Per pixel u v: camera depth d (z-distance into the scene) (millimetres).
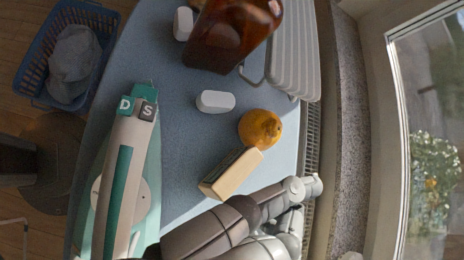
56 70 811
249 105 378
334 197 505
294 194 112
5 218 744
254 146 295
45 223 842
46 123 893
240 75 366
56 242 846
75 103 1006
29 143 708
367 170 561
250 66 394
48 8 990
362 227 518
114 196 142
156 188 238
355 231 503
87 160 262
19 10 901
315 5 802
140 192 217
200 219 88
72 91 932
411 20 469
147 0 335
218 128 347
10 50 868
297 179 119
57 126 915
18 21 897
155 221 231
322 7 755
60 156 827
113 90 291
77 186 251
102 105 282
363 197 536
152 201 229
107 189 143
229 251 77
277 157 383
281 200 107
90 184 207
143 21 326
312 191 120
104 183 146
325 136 638
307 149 629
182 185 309
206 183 288
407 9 477
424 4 413
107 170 148
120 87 296
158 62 325
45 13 980
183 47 347
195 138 329
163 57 330
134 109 168
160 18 339
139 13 325
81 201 204
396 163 479
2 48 844
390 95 534
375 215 513
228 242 80
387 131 527
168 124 316
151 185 230
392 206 457
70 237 233
